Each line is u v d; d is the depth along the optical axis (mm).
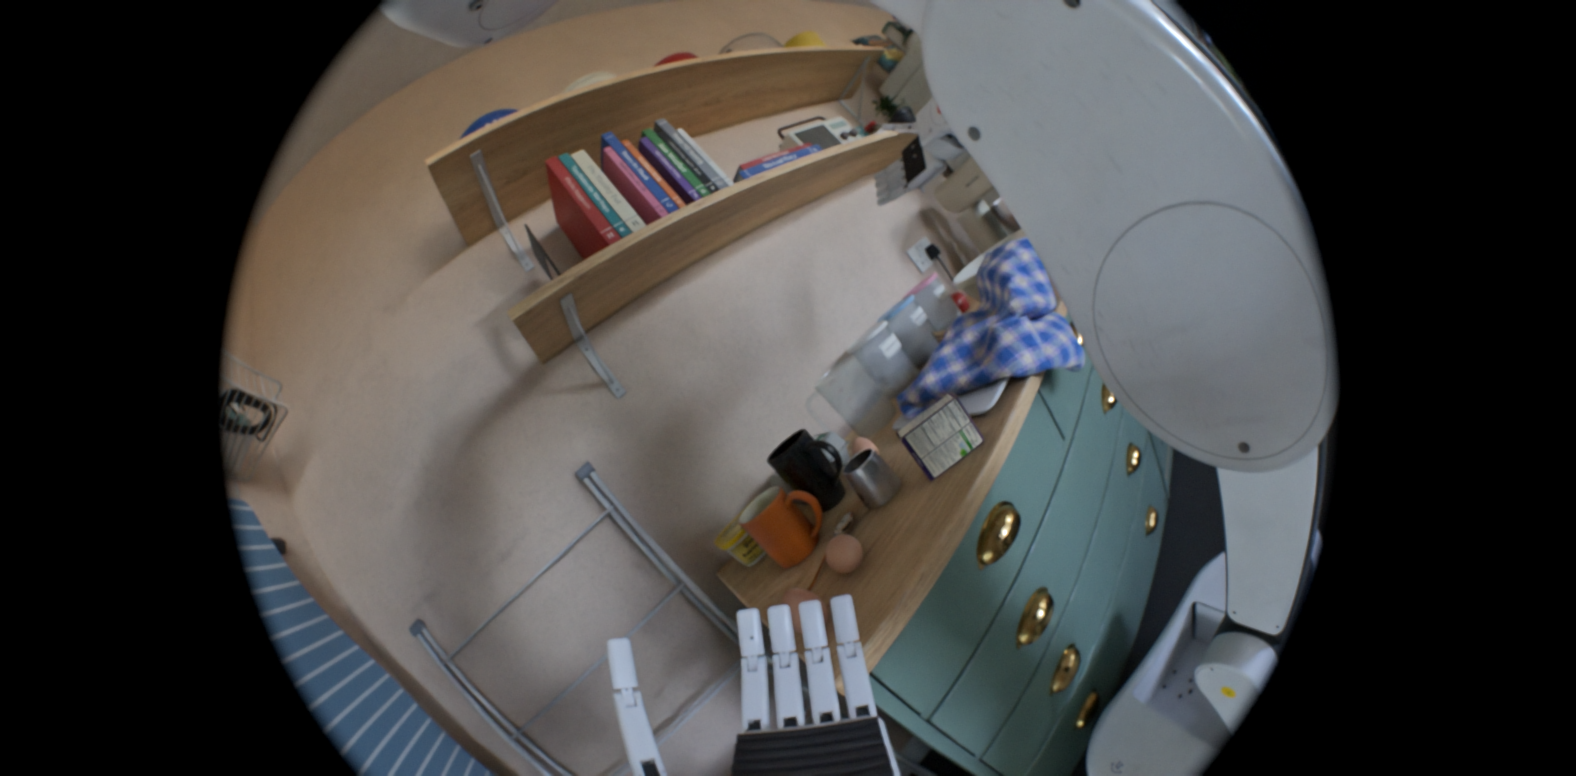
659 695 594
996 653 376
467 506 538
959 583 370
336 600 345
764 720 162
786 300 885
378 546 437
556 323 559
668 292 775
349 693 186
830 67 933
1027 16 69
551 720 498
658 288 768
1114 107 71
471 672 461
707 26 1032
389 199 531
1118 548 562
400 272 538
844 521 500
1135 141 73
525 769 436
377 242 514
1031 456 465
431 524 500
